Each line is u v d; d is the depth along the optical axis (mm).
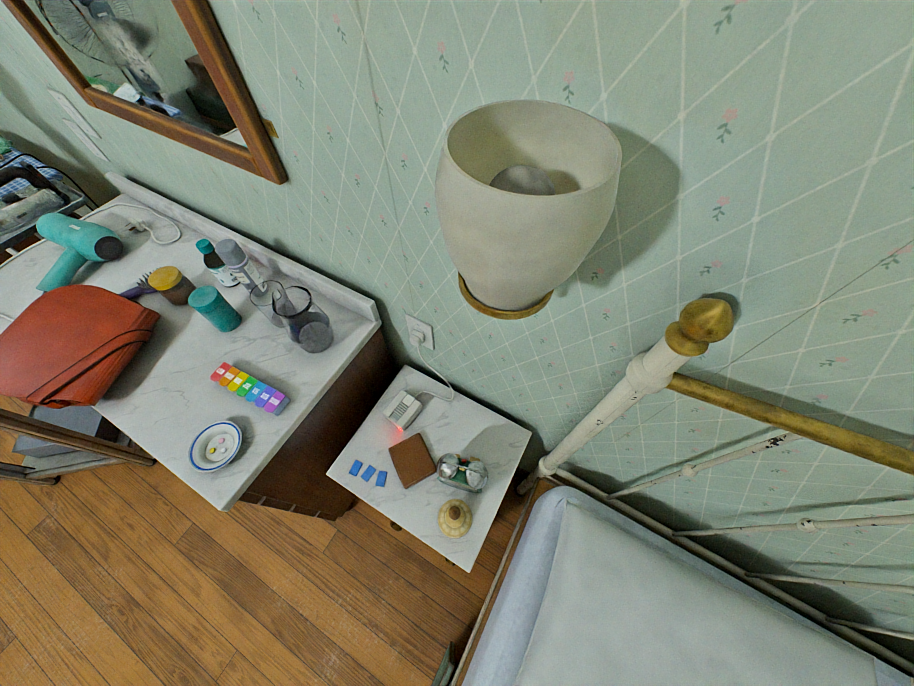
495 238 215
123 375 788
